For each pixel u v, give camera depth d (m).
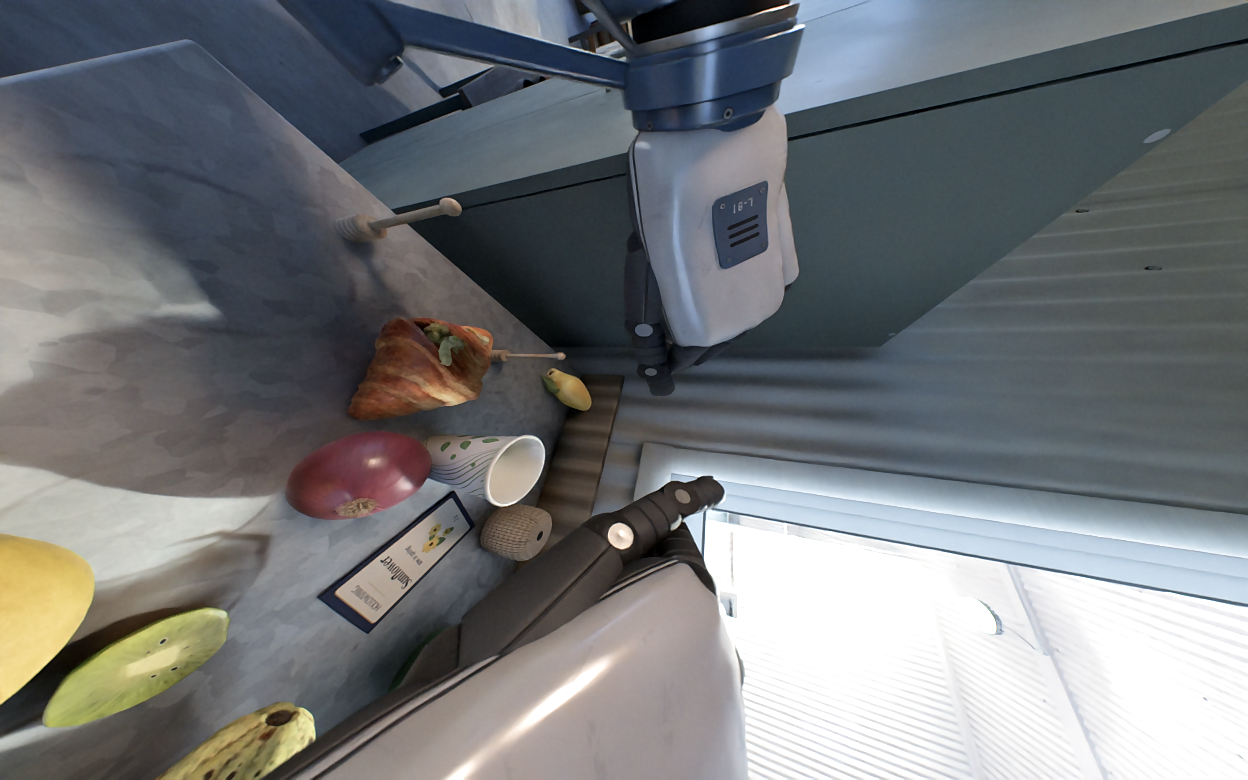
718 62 0.084
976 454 0.385
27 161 0.109
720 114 0.097
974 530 0.346
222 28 0.633
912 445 0.409
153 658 0.135
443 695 0.063
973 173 0.221
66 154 0.115
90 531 0.124
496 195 0.304
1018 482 0.348
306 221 0.184
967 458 0.383
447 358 0.204
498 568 0.382
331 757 0.054
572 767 0.058
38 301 0.112
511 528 0.334
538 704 0.062
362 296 0.215
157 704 0.142
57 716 0.115
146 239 0.132
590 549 0.107
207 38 0.615
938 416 0.421
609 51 0.356
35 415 0.112
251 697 0.173
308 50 0.765
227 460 0.159
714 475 0.440
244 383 0.163
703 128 0.103
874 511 0.380
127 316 0.129
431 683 0.067
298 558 0.189
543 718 0.061
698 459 0.460
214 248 0.150
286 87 0.730
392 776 0.050
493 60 0.085
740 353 0.572
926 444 0.404
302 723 0.152
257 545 0.171
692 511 0.145
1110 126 0.185
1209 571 0.286
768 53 0.084
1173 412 0.350
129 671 0.130
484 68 1.326
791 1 0.420
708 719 0.078
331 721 0.212
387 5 0.070
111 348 0.126
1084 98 0.175
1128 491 0.320
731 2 0.077
